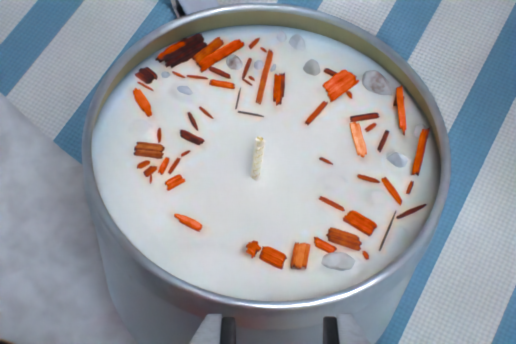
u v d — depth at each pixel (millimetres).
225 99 192
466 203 232
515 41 257
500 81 250
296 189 181
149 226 174
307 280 169
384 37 258
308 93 195
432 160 186
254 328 164
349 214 176
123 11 262
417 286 220
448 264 223
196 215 176
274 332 166
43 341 213
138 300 178
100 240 181
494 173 236
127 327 203
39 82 250
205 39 201
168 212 176
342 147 187
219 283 168
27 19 261
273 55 200
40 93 248
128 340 213
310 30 204
